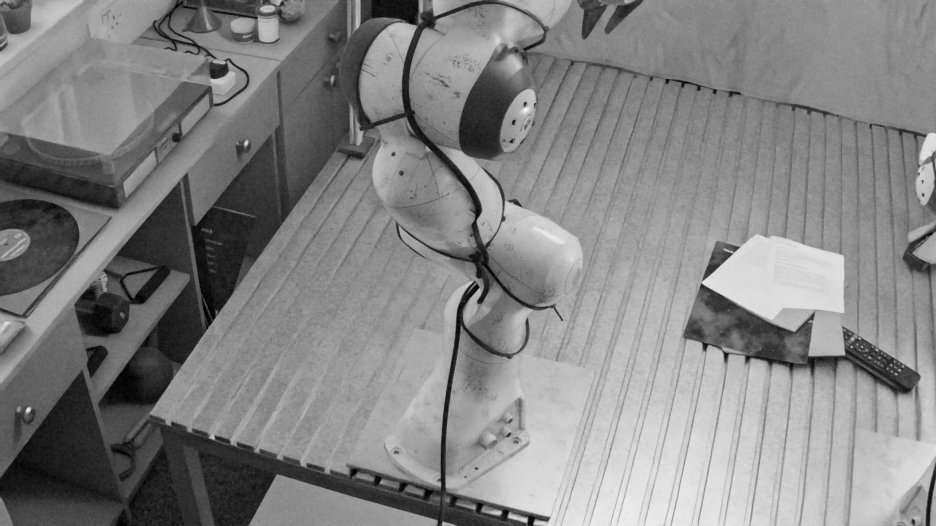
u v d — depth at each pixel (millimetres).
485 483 1489
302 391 1628
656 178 2113
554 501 1466
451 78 1042
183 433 1573
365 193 2056
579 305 1824
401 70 1062
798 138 2255
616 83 2425
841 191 2110
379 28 1094
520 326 1427
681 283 1860
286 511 2111
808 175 2144
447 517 1510
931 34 2159
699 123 2282
